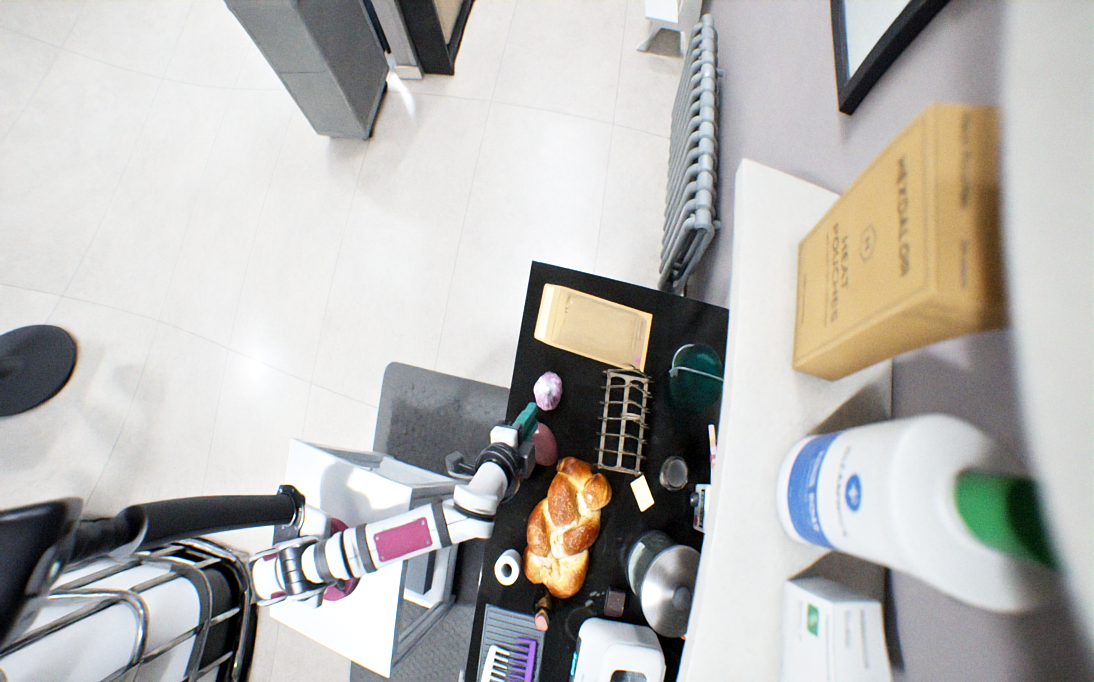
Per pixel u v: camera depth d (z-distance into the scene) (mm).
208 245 2087
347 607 1006
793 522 372
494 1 2240
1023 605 214
